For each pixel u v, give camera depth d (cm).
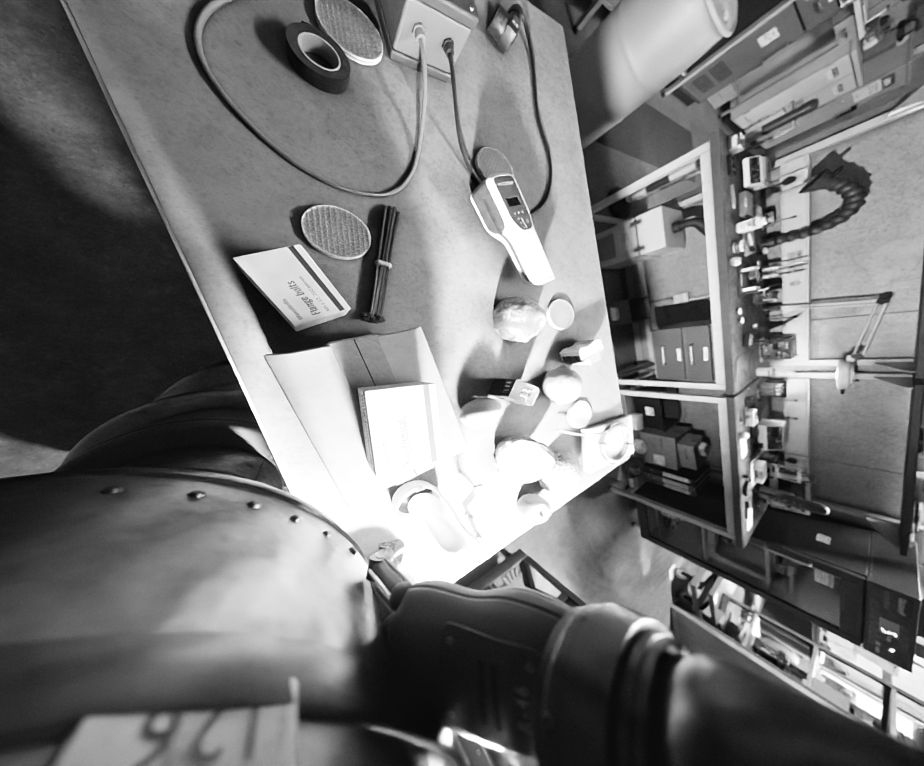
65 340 70.0
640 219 157.4
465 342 43.0
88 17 22.2
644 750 5.9
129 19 23.4
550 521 176.0
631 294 214.5
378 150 34.8
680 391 209.2
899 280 121.7
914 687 475.3
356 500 24.3
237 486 16.7
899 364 121.8
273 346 29.7
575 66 135.5
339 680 7.9
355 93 33.1
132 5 23.4
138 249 76.1
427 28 32.4
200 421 38.0
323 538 15.9
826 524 158.5
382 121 34.9
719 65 217.0
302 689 7.0
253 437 40.3
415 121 37.3
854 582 130.0
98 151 71.7
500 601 10.6
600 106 141.5
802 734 5.1
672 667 7.3
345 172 32.8
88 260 71.5
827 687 215.5
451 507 31.9
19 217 65.7
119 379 75.2
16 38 64.5
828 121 364.2
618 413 68.3
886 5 241.8
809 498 151.7
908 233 116.5
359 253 33.4
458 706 9.1
